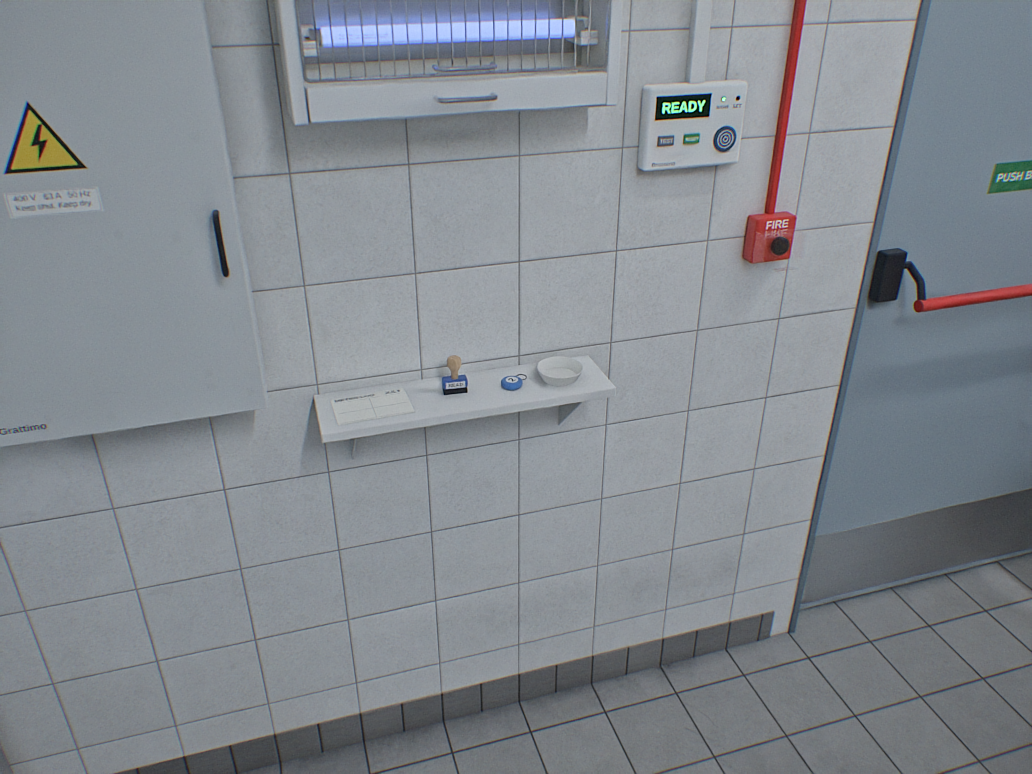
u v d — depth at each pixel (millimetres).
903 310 2017
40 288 1224
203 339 1332
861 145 1698
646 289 1703
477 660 2050
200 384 1365
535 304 1642
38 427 1318
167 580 1680
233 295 1314
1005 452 2385
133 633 1714
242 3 1255
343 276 1498
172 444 1548
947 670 2249
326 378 1580
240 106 1319
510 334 1656
